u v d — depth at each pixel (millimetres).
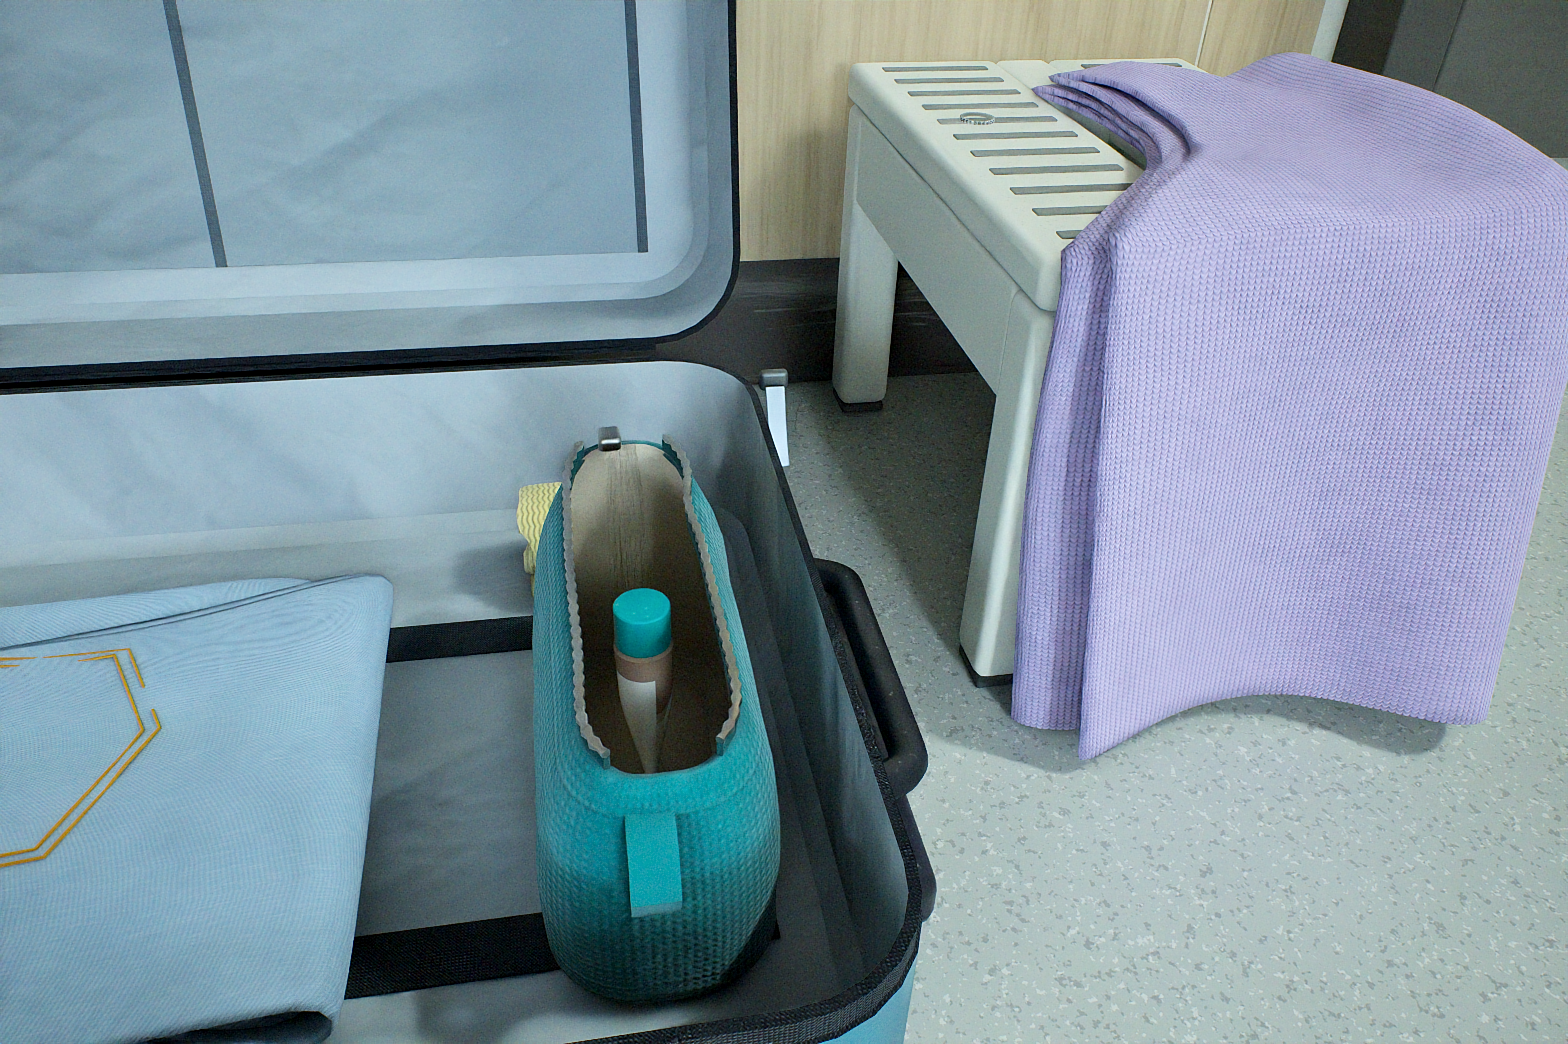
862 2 682
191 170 605
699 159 648
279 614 494
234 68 591
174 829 399
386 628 494
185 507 578
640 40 623
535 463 600
